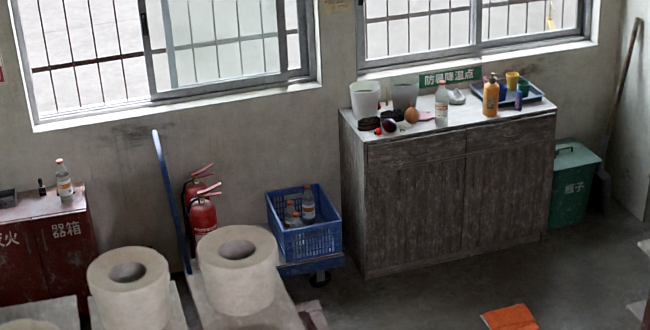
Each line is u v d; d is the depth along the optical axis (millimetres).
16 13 3983
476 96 4498
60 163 4043
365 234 4343
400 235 4381
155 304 1851
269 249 1912
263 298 1927
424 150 4194
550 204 4705
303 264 4306
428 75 4528
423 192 4300
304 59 4469
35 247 4084
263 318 1912
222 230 1998
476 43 4619
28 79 4133
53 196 4203
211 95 4391
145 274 1869
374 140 4127
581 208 4747
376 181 4205
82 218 4075
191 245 4237
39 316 1966
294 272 4315
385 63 4545
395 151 4157
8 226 4004
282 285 2023
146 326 1860
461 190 4351
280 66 4416
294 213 4275
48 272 4159
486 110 4247
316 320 1917
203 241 1960
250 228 1997
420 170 4238
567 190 4652
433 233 4427
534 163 4391
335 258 4336
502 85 4397
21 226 4020
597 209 4899
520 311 4091
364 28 4432
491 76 4198
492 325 4029
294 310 1931
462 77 4581
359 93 4256
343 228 4769
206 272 1893
